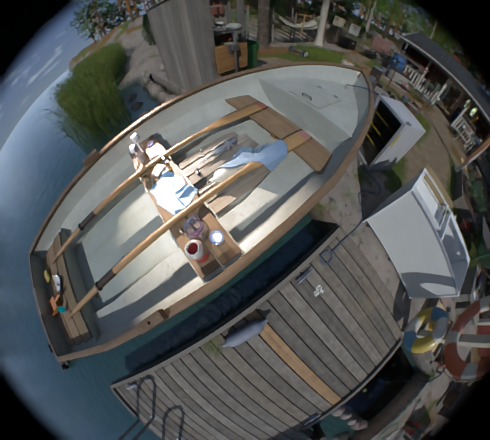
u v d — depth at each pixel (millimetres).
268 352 1232
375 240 1493
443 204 923
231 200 1212
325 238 1525
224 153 1353
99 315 906
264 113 1270
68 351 663
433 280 854
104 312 916
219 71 1470
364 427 828
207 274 900
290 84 1243
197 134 1166
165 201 1035
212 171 1294
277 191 1157
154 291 974
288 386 1103
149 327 621
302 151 1130
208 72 1526
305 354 1206
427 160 1876
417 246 974
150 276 1004
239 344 1178
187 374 1163
